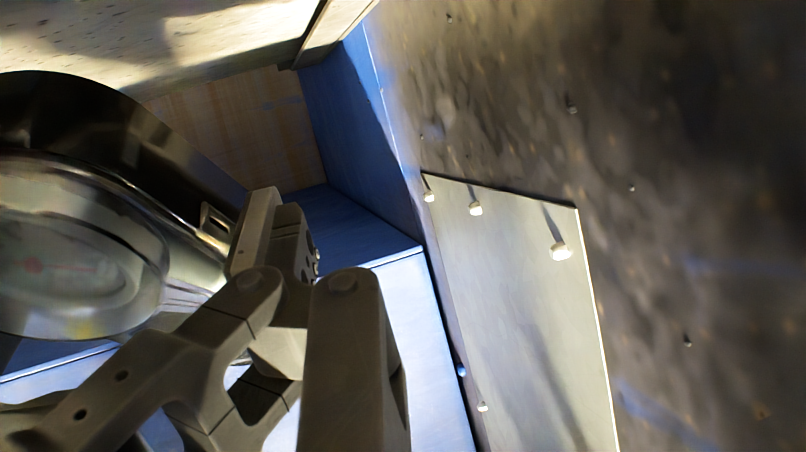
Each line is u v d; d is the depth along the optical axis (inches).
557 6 5.55
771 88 3.40
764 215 3.79
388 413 3.36
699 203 4.45
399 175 14.66
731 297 4.36
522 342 9.45
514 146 7.60
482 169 8.98
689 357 5.13
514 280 8.99
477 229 9.98
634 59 4.69
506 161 8.00
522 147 7.37
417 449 14.05
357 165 20.53
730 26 3.57
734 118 3.81
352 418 3.18
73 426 3.22
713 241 4.41
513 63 6.87
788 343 3.85
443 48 8.96
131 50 11.36
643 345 5.89
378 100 14.39
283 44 17.37
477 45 7.71
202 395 3.82
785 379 3.95
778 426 4.14
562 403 8.49
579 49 5.44
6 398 11.69
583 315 7.02
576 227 6.56
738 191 3.98
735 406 4.62
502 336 10.39
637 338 5.97
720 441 4.96
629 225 5.55
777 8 3.15
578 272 6.83
